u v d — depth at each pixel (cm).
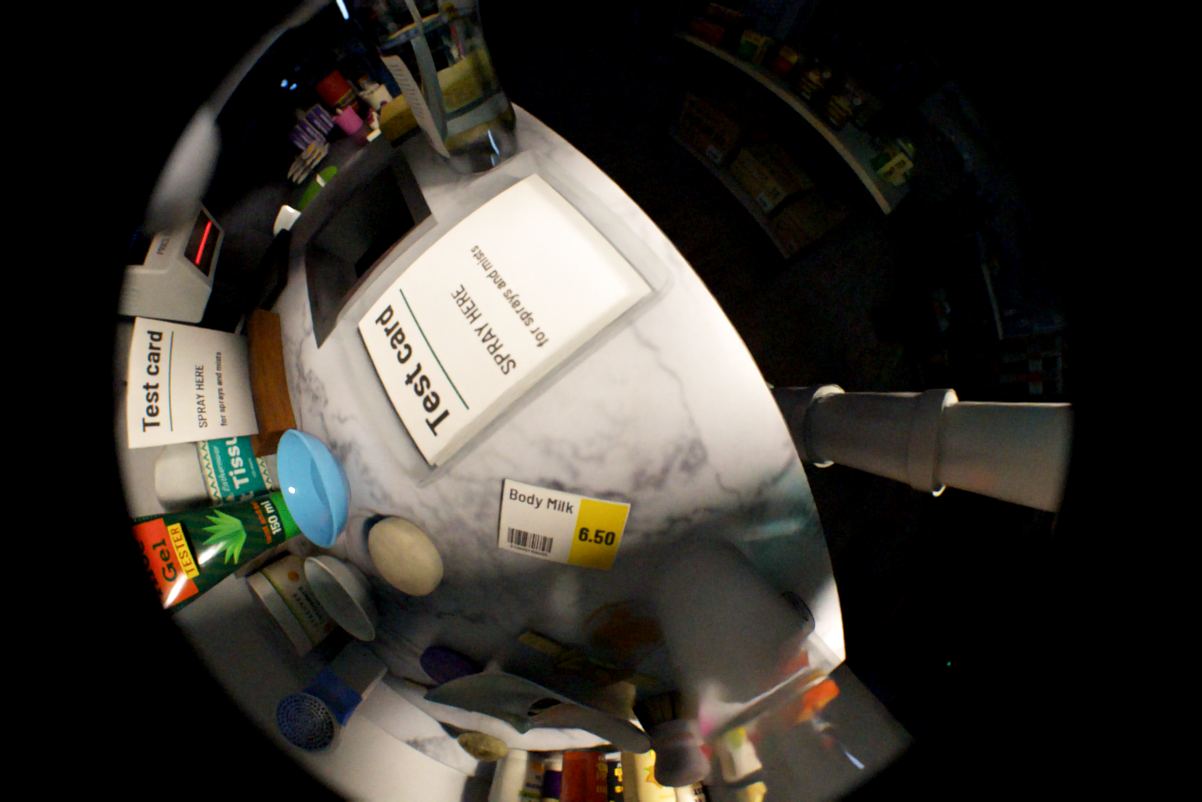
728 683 10.5
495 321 10.8
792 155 105.4
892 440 15.0
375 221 15.8
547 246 10.9
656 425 11.8
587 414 11.8
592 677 10.3
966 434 6.4
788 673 10.5
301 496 10.1
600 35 108.7
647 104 105.4
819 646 11.4
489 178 12.0
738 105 58.2
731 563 11.7
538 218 10.9
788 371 102.3
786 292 103.0
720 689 11.4
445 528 11.7
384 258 11.7
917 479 11.2
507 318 10.8
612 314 10.8
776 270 90.6
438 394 10.8
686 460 11.8
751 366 11.9
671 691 11.4
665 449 11.8
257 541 5.8
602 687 11.4
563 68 106.4
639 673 11.3
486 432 11.8
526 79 106.0
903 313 76.5
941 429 9.4
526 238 10.9
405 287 10.8
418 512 11.7
